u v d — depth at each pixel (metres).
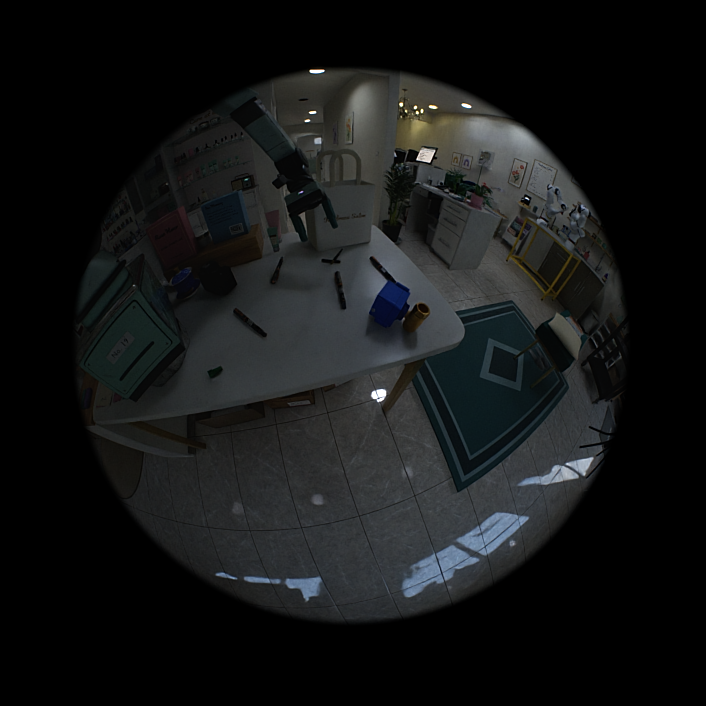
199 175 0.922
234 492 0.729
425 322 0.427
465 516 0.658
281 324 0.417
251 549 0.537
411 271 0.544
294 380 0.342
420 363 0.573
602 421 0.730
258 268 0.552
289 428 0.975
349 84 0.966
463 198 1.471
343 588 0.435
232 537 0.559
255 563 0.481
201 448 0.815
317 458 0.890
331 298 0.465
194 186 1.031
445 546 0.563
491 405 1.031
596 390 0.964
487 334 1.372
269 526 0.645
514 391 1.076
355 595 0.401
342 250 0.600
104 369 0.142
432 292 0.491
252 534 0.598
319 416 1.022
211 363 0.355
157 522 0.431
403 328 0.415
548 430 0.868
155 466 0.685
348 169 2.394
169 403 0.292
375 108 1.007
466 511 0.675
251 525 0.631
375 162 1.607
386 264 0.560
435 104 1.666
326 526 0.677
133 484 0.520
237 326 0.414
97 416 0.207
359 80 0.780
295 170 0.324
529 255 2.128
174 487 0.647
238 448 0.881
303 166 0.321
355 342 0.392
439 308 0.456
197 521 0.559
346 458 0.895
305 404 1.024
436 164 3.551
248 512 0.675
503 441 0.885
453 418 1.002
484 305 1.586
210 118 0.504
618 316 0.810
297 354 0.374
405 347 0.387
